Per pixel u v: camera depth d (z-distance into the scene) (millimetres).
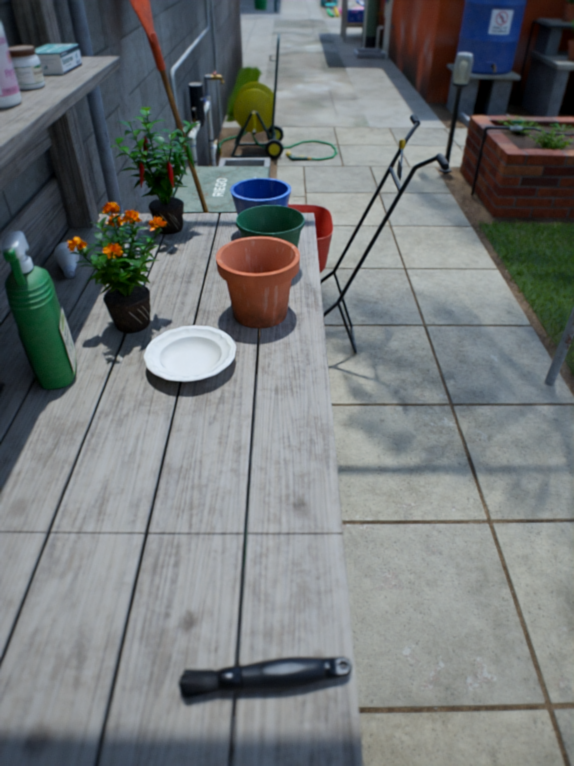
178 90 3146
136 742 563
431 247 3298
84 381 1014
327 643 645
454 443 2060
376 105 5931
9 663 624
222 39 5253
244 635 653
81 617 668
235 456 873
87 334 1130
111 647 640
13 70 934
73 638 648
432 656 1457
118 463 861
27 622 662
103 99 1858
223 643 645
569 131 3951
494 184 3616
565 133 3678
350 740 566
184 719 581
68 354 978
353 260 3167
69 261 1303
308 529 768
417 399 2249
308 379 1019
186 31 3374
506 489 1892
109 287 1045
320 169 4342
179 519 781
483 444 2056
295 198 3881
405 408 2208
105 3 1858
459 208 3754
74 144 1382
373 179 4184
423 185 4081
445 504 1844
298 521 778
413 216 3647
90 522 776
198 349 1077
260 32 10208
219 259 1084
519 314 2736
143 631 655
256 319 1127
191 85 3263
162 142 1291
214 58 4667
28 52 1017
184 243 1449
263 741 565
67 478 839
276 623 664
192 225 1535
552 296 2871
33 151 1271
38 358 942
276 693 602
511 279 3014
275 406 962
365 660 1451
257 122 4424
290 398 978
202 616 670
